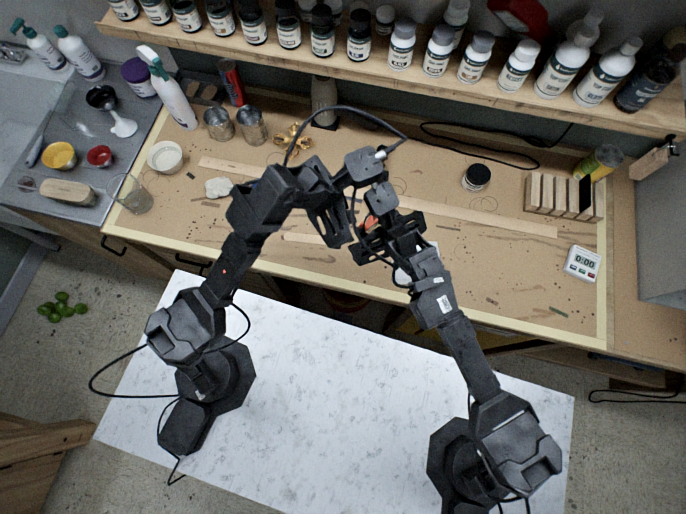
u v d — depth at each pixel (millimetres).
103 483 1580
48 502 1557
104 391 1706
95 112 1174
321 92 980
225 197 1038
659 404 1680
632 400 1686
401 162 1075
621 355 891
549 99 774
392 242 576
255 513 1541
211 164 1071
